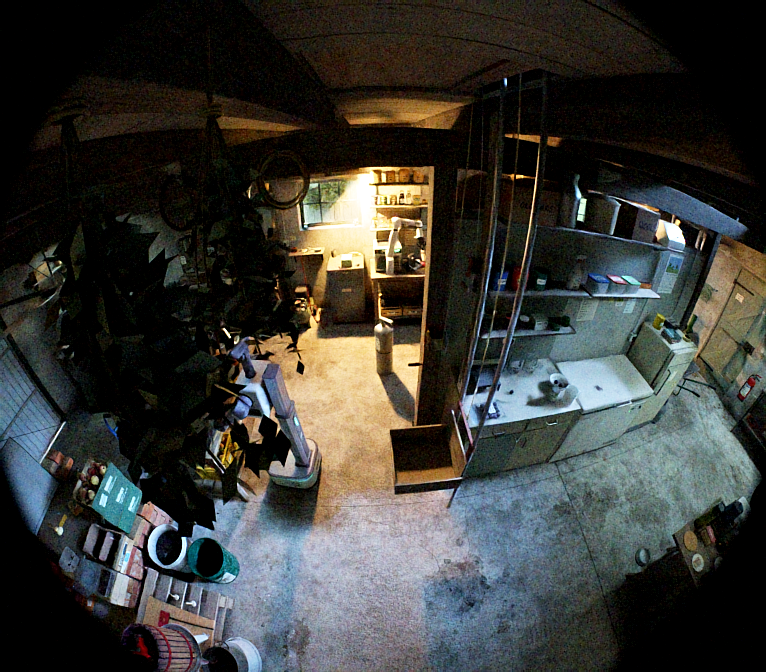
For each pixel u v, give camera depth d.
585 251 1.820
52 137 0.346
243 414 1.627
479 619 1.390
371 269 4.031
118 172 0.764
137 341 0.102
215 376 0.140
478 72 0.732
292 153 1.320
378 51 0.596
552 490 2.199
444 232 1.694
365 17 0.341
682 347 1.846
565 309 2.115
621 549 1.555
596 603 1.252
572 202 1.362
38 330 2.139
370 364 3.696
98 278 0.100
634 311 2.172
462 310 2.071
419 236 3.603
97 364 0.099
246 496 2.181
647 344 2.152
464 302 2.034
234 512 2.092
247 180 0.240
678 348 1.844
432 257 1.786
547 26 0.278
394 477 1.869
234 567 1.605
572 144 1.538
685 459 2.047
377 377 3.511
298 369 0.351
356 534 2.030
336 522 2.112
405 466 1.999
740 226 1.498
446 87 1.064
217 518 2.015
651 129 0.348
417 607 1.521
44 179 0.410
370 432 2.880
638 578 1.202
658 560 1.202
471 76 0.795
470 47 0.470
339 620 1.435
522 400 2.039
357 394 3.297
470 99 1.199
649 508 1.768
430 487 1.803
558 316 2.151
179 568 1.415
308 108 0.758
